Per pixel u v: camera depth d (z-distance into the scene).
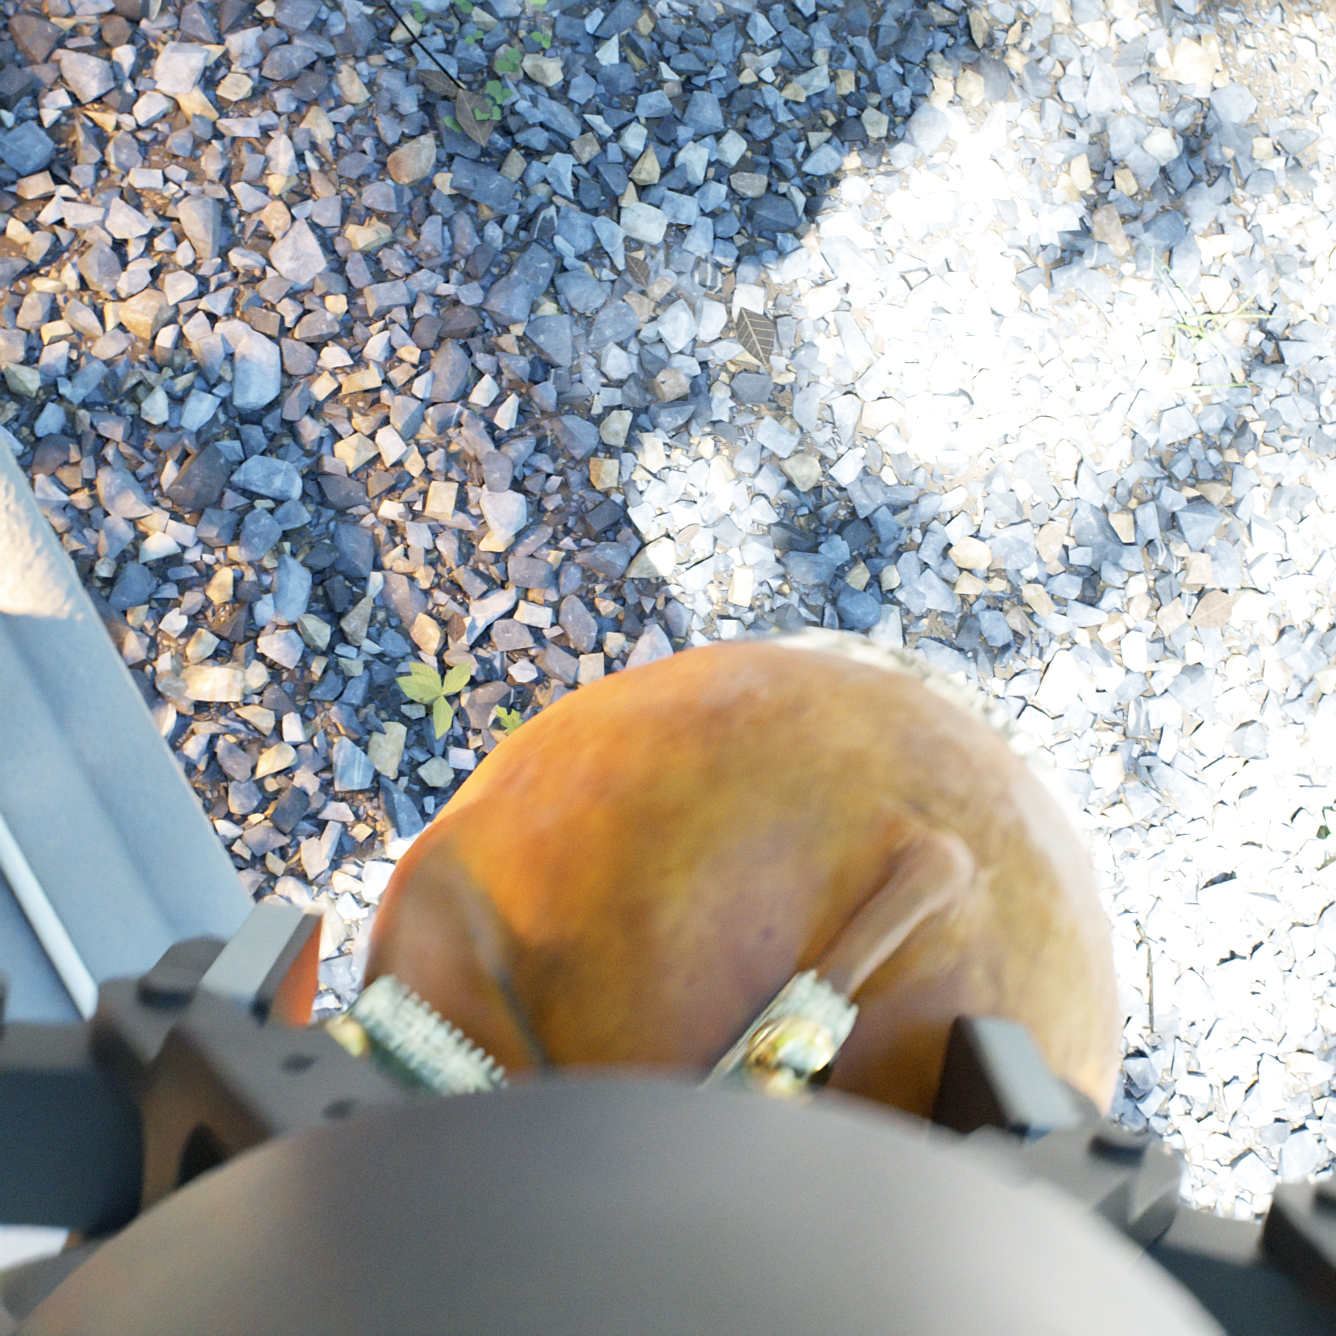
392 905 0.237
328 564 1.351
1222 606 1.604
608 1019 0.230
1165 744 1.577
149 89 1.348
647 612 1.433
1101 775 1.554
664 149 1.477
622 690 0.260
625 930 0.233
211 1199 0.098
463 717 1.372
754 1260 0.081
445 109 1.417
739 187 1.498
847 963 0.215
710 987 0.229
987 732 0.268
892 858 0.232
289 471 1.346
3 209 1.303
